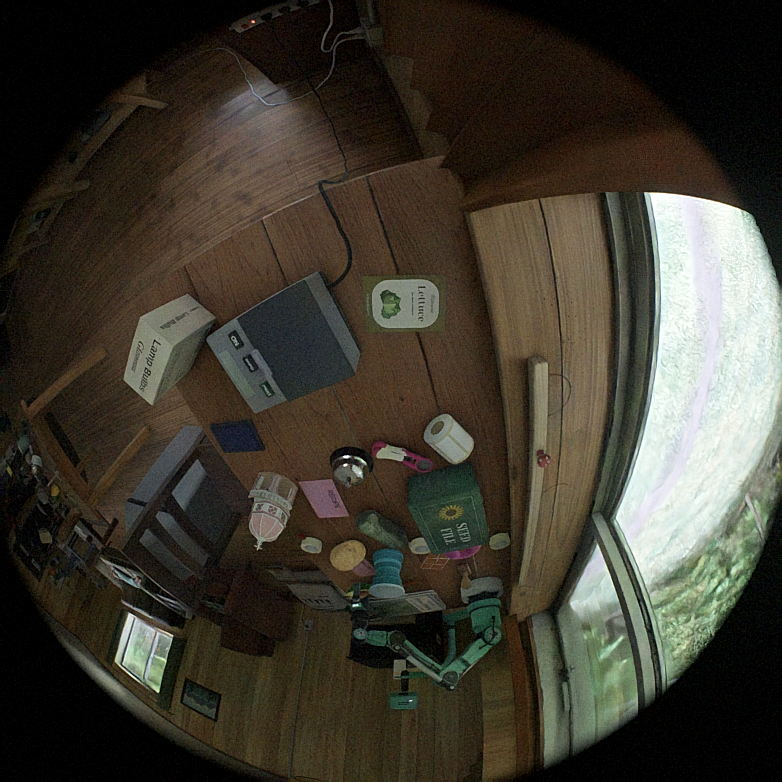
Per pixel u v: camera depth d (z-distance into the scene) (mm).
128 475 1856
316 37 382
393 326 431
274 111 728
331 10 219
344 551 671
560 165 85
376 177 325
